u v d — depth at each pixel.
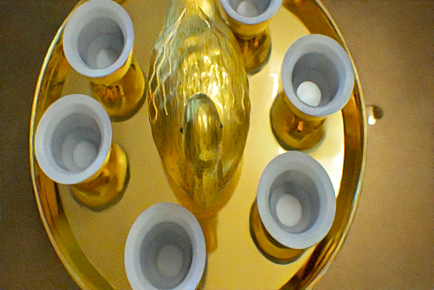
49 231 0.368
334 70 0.397
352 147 0.402
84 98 0.378
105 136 0.369
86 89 0.429
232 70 0.373
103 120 0.373
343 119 0.418
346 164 0.403
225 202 0.397
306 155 0.363
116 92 0.428
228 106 0.361
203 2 0.396
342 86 0.385
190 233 0.350
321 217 0.353
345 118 0.416
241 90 0.371
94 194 0.400
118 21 0.406
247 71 0.434
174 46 0.376
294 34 0.446
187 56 0.369
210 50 0.372
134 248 0.344
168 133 0.355
